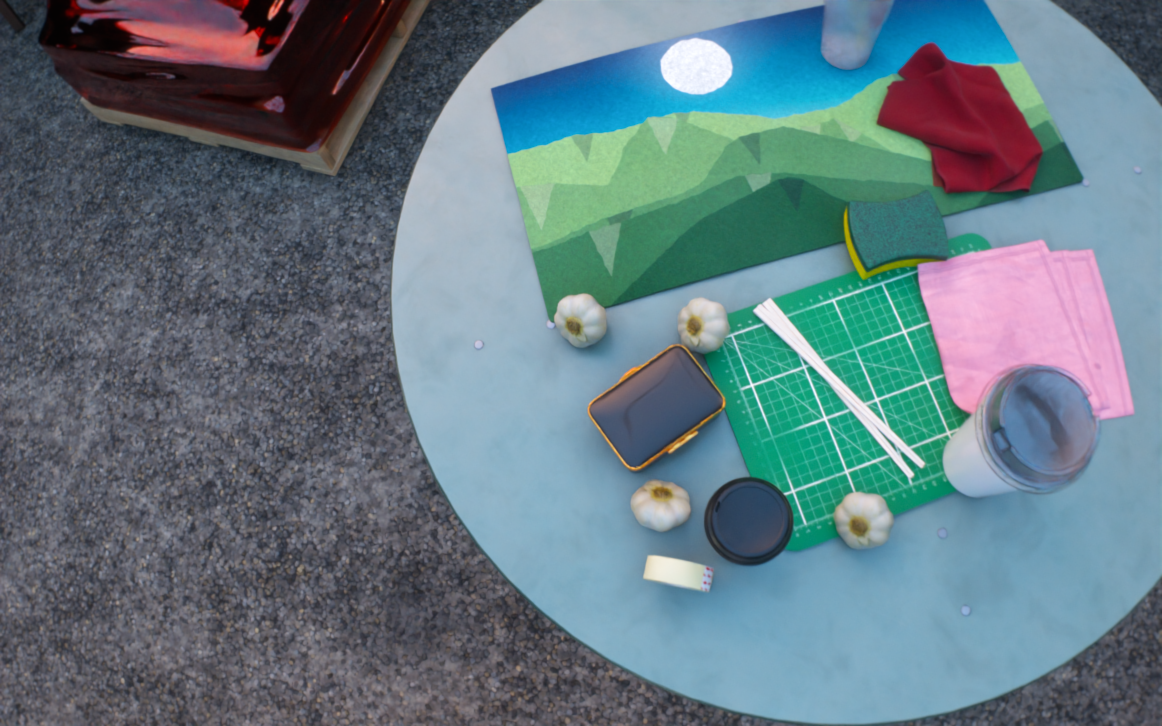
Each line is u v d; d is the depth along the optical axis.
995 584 0.650
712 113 0.797
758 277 0.750
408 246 0.806
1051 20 0.784
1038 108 0.755
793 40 0.810
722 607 0.679
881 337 0.717
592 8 0.856
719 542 0.589
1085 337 0.689
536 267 0.778
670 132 0.797
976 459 0.584
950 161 0.745
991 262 0.716
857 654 0.653
